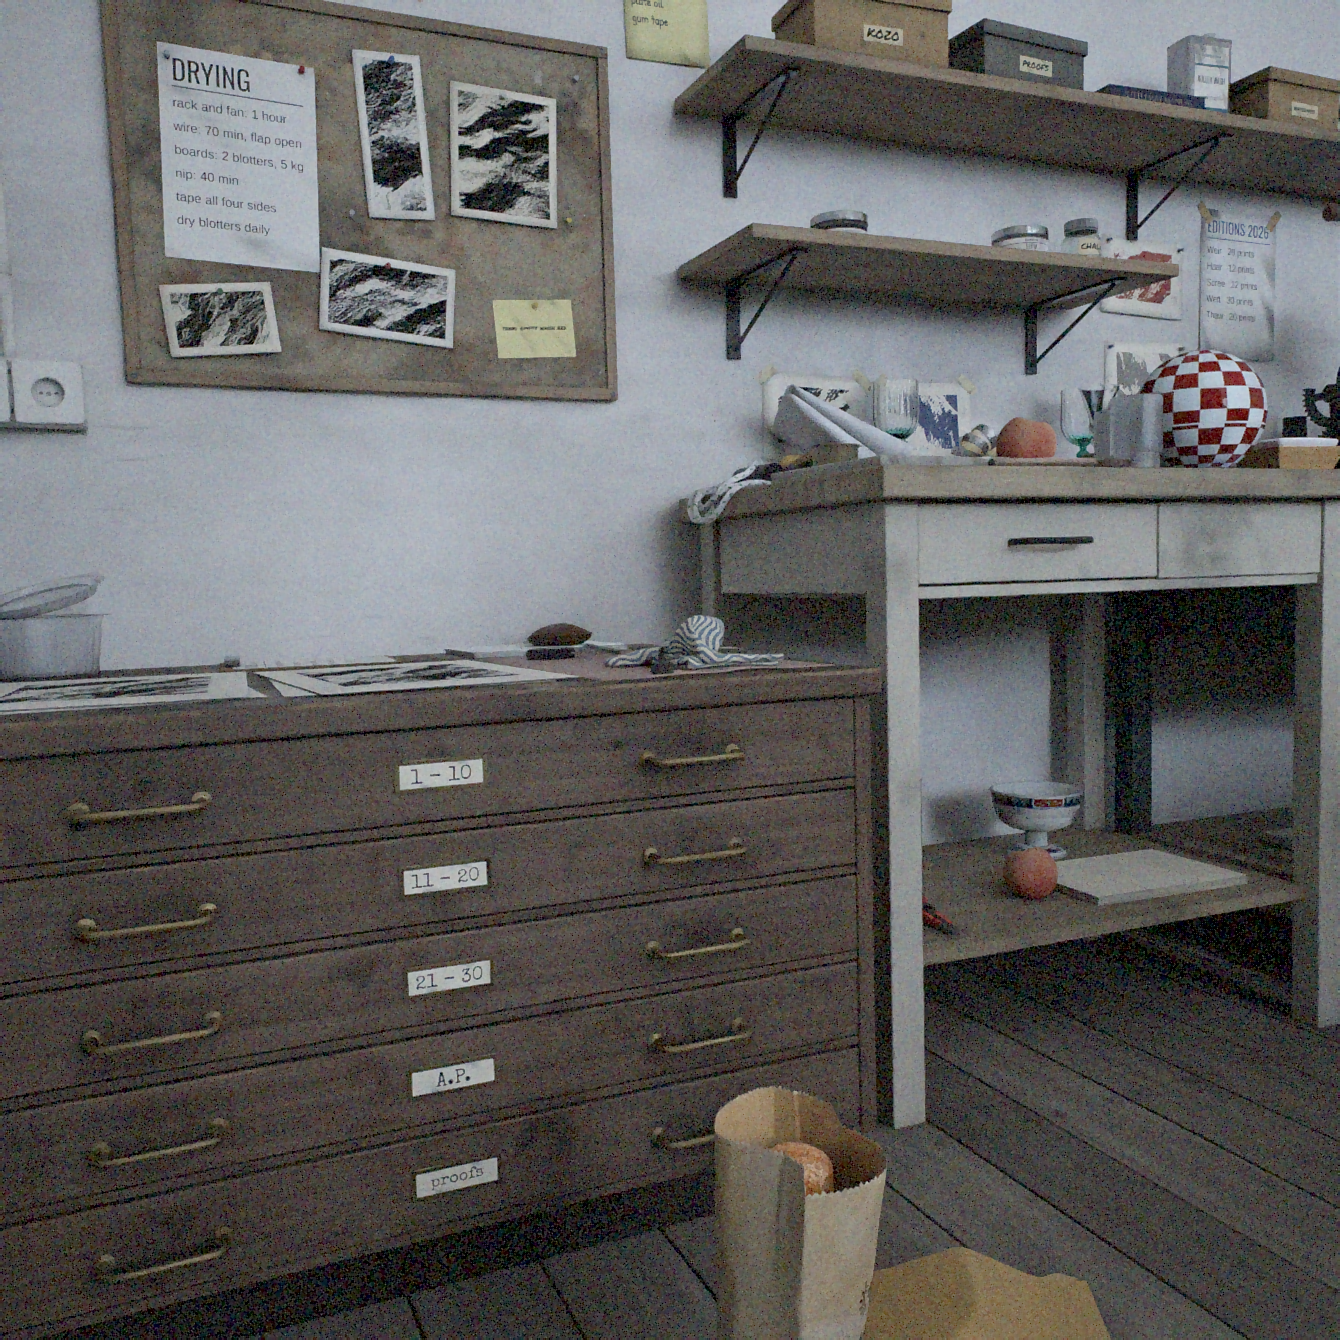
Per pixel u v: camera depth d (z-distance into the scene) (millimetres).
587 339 1979
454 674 1409
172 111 1716
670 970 1311
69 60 1676
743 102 1991
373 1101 1190
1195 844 2295
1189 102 2159
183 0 1715
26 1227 1075
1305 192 2585
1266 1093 1681
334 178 1808
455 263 1886
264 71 1761
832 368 2180
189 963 1119
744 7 2071
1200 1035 1890
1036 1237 1335
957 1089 1713
